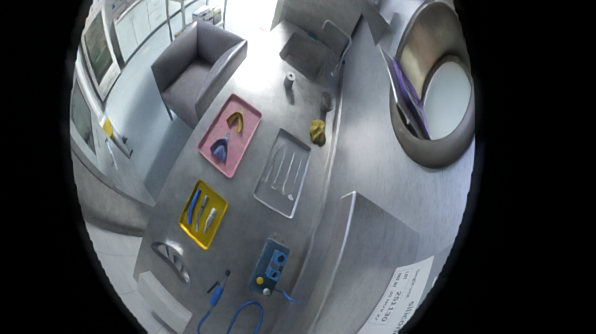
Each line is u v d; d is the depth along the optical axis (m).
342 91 0.862
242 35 2.388
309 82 0.877
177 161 0.490
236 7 2.861
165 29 2.073
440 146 0.091
